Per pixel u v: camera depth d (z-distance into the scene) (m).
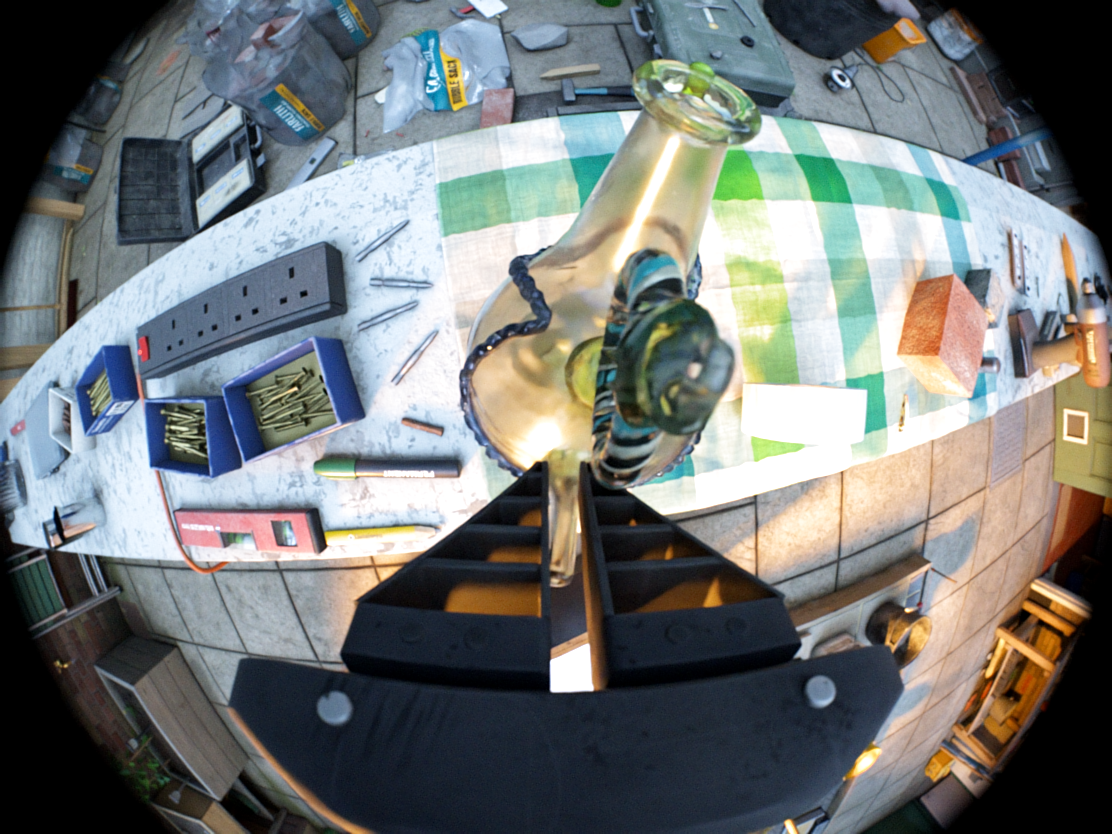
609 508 0.113
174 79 1.058
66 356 0.334
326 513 0.355
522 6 1.128
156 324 0.295
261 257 0.330
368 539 0.351
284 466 0.350
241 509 0.351
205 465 0.331
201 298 0.295
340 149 1.189
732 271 0.338
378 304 0.336
